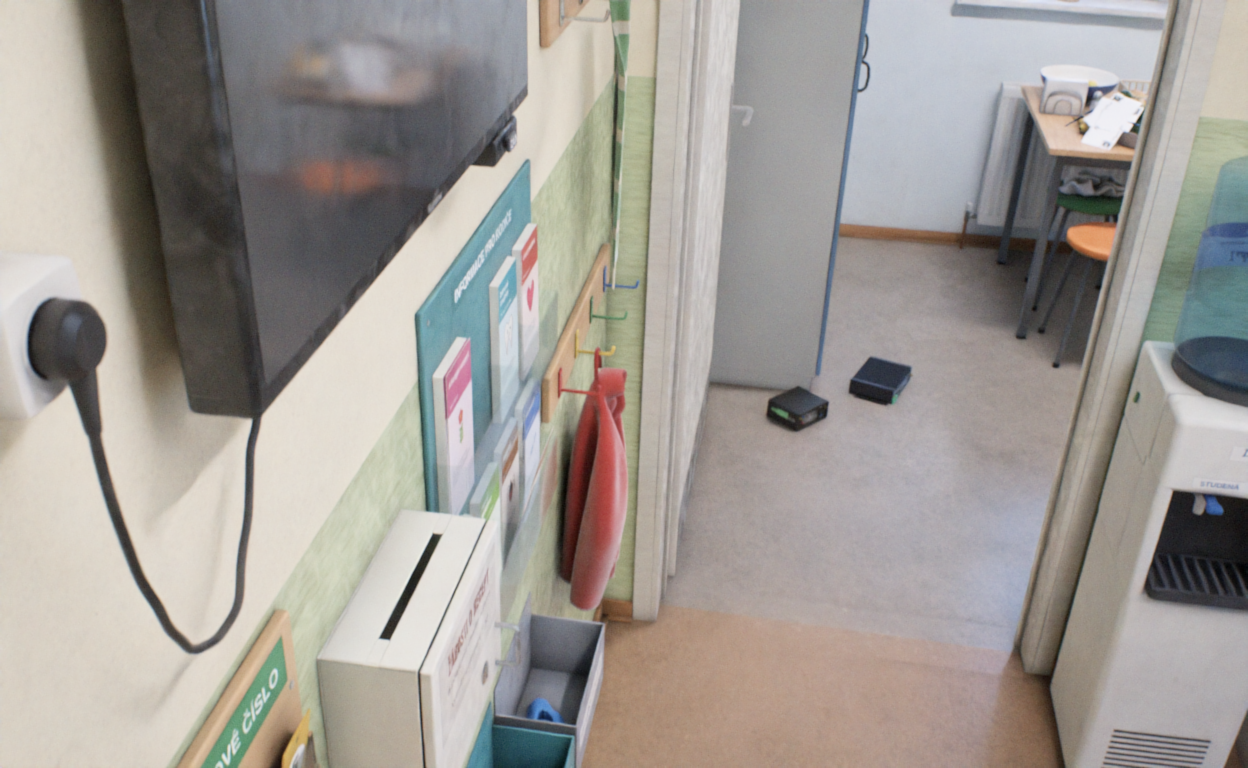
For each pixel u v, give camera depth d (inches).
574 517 92.25
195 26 24.90
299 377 39.57
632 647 118.48
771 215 152.05
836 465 147.84
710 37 100.37
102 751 29.82
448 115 42.22
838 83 142.83
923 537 135.57
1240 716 97.16
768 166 149.05
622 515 90.14
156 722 32.49
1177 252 95.31
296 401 39.54
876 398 161.62
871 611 124.26
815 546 133.50
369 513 48.05
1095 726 99.97
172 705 33.32
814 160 147.75
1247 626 92.85
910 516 139.00
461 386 56.22
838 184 148.71
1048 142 165.51
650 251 102.13
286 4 28.49
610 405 90.12
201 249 27.45
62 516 27.10
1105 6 187.00
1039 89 188.42
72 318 22.59
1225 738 98.42
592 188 91.96
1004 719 111.62
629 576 120.11
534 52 68.03
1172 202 93.02
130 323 29.08
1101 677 97.94
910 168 205.42
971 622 123.27
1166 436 87.87
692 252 109.34
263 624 38.92
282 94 28.78
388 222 37.15
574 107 81.41
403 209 38.43
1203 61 87.66
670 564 127.00
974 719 111.52
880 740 108.93
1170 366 92.18
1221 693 96.30
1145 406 93.67
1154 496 89.25
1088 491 106.36
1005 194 200.95
